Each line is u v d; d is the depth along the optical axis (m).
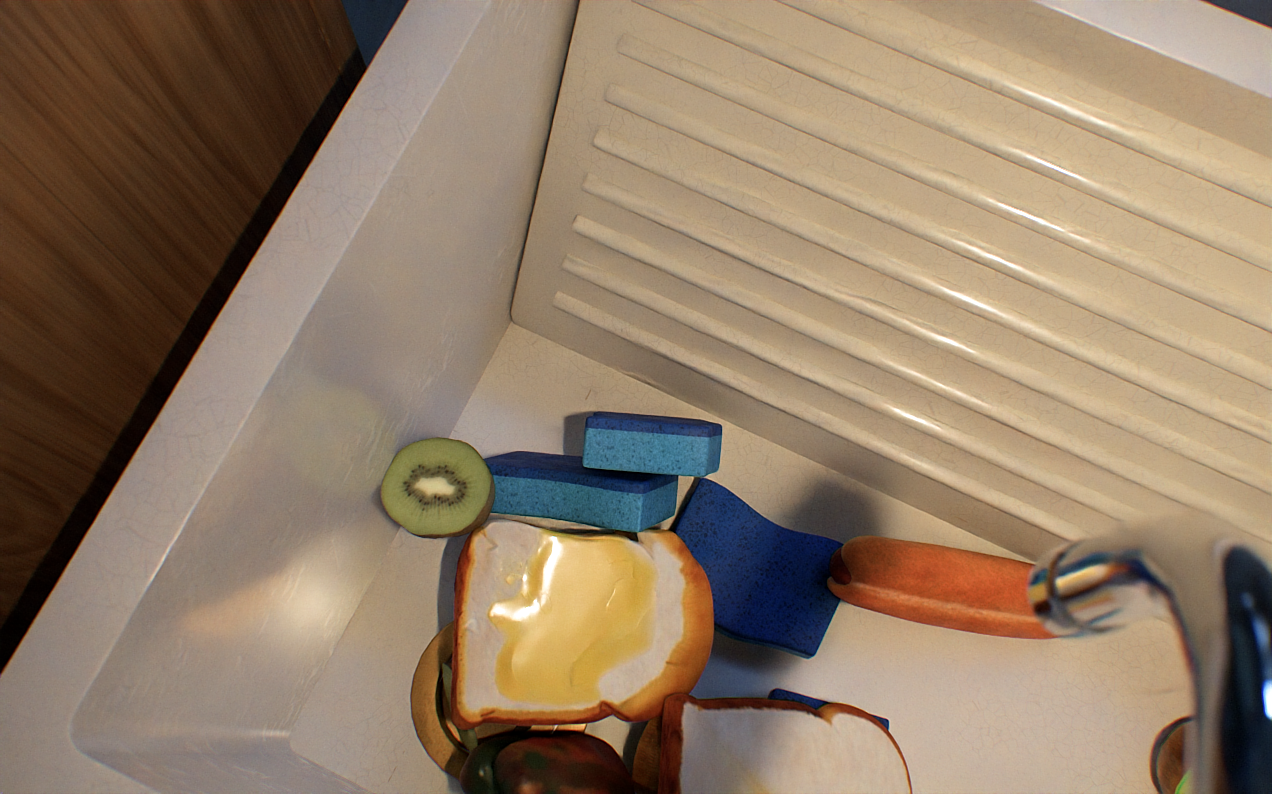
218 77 0.546
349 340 0.556
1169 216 0.592
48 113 0.451
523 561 0.677
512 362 0.798
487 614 0.670
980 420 0.706
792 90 0.628
